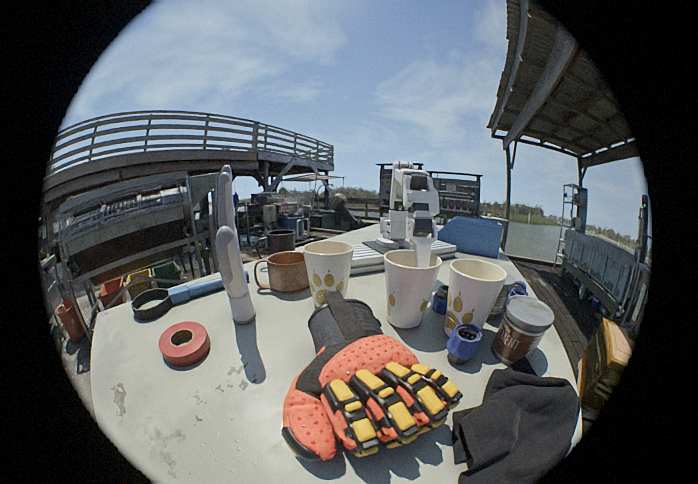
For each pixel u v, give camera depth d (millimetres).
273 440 99
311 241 4198
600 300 649
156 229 1230
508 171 2702
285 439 85
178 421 76
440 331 260
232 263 206
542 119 1306
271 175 11216
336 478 67
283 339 249
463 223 665
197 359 170
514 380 115
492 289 187
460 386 152
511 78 1021
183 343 193
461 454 67
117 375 69
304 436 85
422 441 97
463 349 178
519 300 189
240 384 158
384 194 4207
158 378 115
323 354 159
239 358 198
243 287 258
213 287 355
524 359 139
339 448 99
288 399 116
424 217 288
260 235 4095
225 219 219
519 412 71
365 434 70
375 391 101
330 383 120
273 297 366
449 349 194
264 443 93
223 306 312
